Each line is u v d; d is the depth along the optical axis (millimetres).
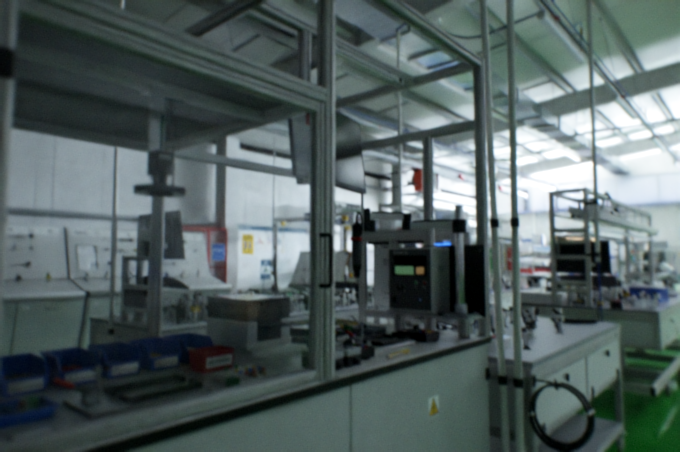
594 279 4601
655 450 3372
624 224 5226
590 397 2809
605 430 3198
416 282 2136
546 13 4934
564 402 2439
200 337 1632
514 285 2106
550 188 16925
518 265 2108
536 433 2030
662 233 15362
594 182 4389
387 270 2824
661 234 15378
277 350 1695
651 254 6986
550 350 2401
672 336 4563
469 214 6961
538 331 3043
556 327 3227
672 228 15194
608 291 4941
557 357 2390
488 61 2254
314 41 1901
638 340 4165
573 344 2580
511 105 2161
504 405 2109
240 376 1299
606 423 3335
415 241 2656
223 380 1300
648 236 7023
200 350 1469
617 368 3317
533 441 2112
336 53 1972
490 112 2232
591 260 4530
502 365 2125
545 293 4753
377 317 2750
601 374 3000
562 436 3086
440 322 2275
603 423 3335
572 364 2580
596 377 2911
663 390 4931
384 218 2173
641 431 3745
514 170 2137
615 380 3258
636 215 7137
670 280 11921
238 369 1348
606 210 5028
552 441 2012
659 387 4322
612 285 4555
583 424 3313
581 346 2706
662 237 15356
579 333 2964
